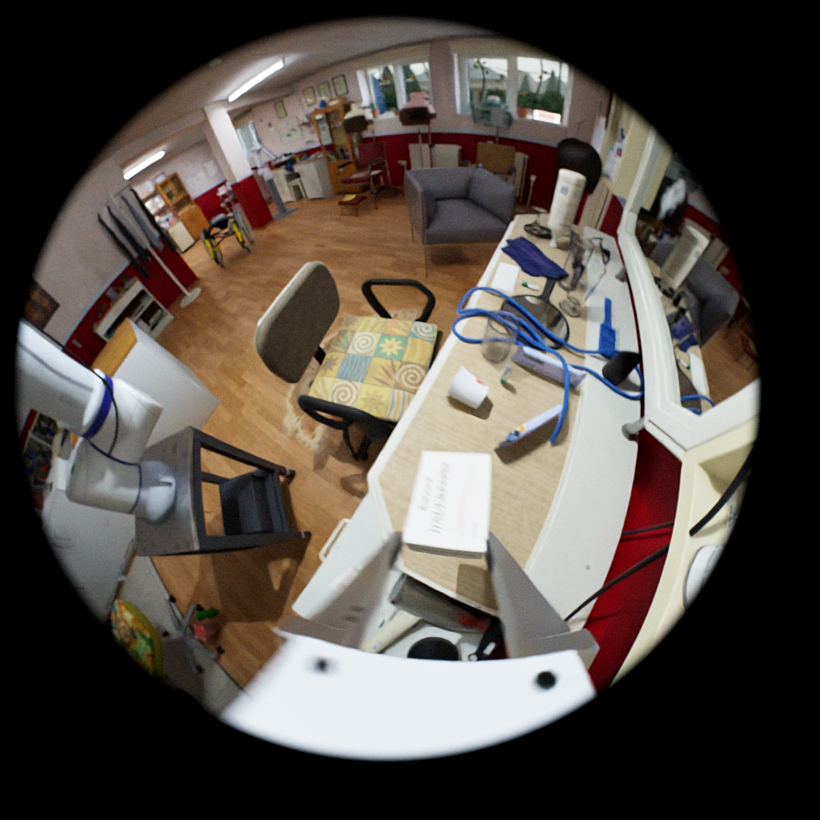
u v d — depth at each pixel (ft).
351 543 1.580
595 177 1.645
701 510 0.259
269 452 4.251
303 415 4.533
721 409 0.345
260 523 2.666
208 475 2.926
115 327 6.142
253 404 4.850
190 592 2.904
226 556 3.308
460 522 0.470
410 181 4.484
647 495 0.853
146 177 7.862
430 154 7.216
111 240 4.594
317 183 10.148
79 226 3.146
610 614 0.600
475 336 1.708
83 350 5.087
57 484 1.647
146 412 1.340
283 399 4.786
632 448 1.064
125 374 2.799
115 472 1.076
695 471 0.314
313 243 8.094
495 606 0.880
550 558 0.912
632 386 1.250
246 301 6.916
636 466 1.072
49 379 0.554
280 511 3.043
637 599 0.512
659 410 0.709
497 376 1.526
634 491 0.987
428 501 0.531
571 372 1.270
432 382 1.586
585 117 3.402
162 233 5.821
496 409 1.419
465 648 1.057
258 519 2.672
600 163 1.489
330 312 2.985
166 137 4.010
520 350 1.429
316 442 4.224
